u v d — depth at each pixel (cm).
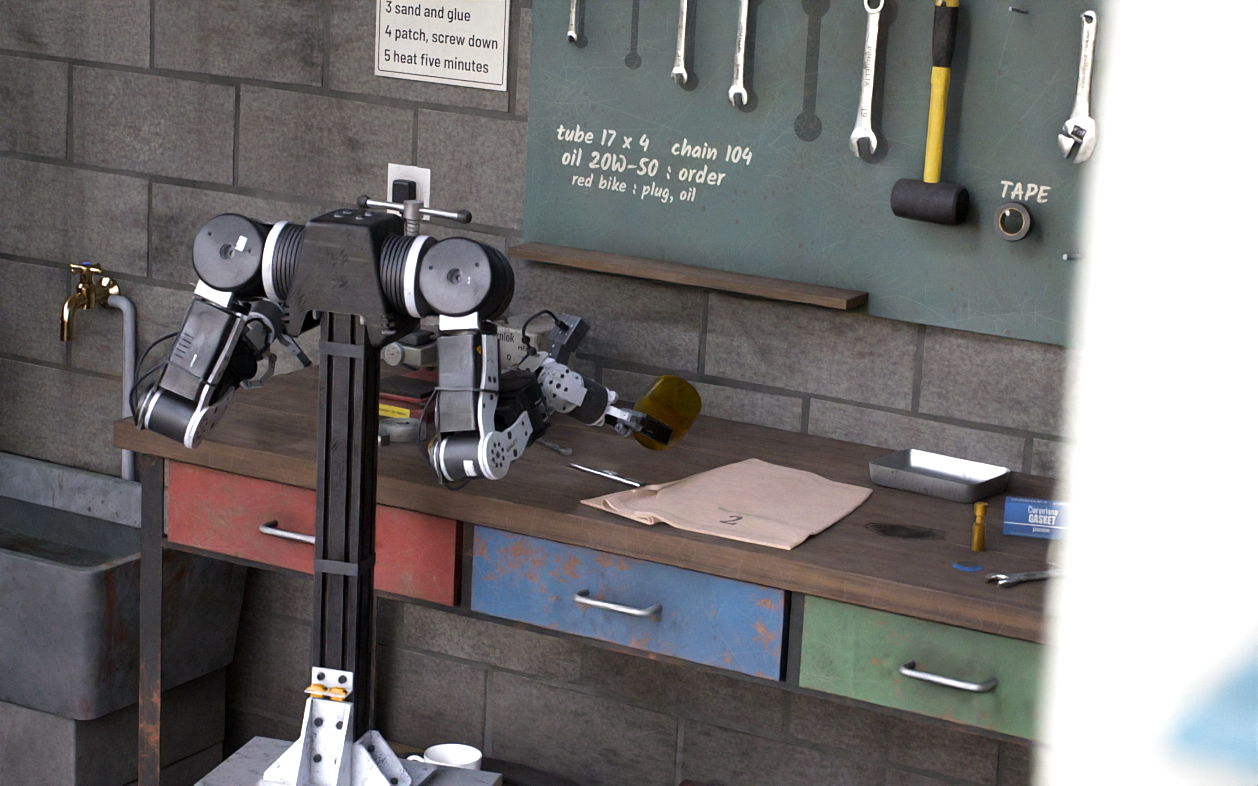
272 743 384.1
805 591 349.6
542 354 362.8
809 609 351.7
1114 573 38.6
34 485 488.2
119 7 470.0
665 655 363.8
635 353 431.0
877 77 400.5
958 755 415.0
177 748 464.0
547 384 360.3
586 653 445.5
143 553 407.3
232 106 461.7
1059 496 387.4
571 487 378.8
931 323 403.0
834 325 413.0
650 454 398.7
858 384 412.8
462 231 443.1
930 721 347.2
